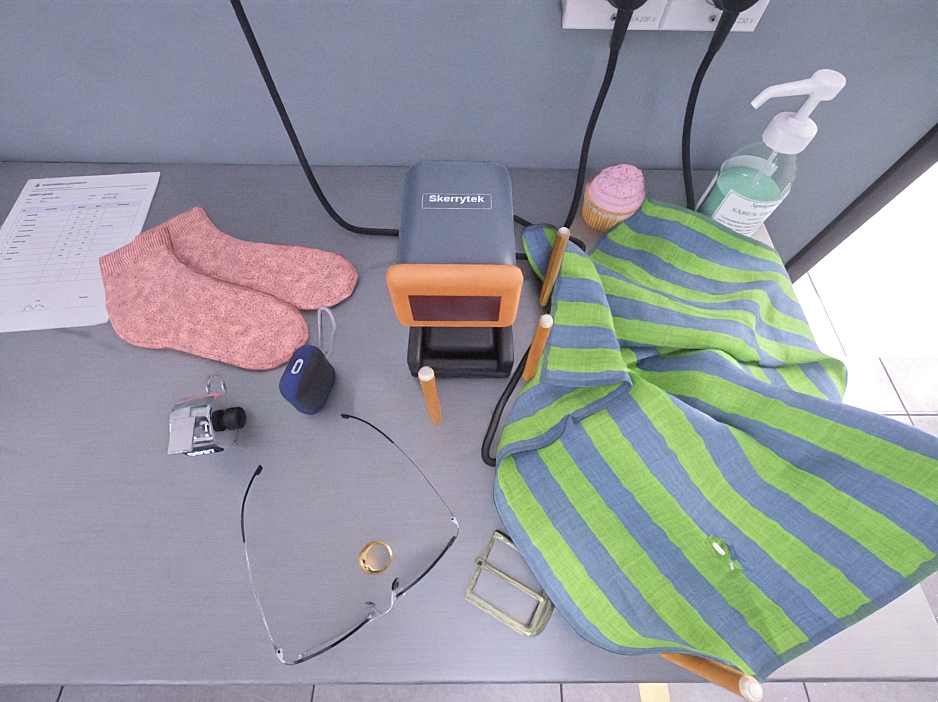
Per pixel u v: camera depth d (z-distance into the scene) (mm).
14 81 403
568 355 349
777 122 337
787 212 555
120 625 275
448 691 971
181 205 452
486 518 309
